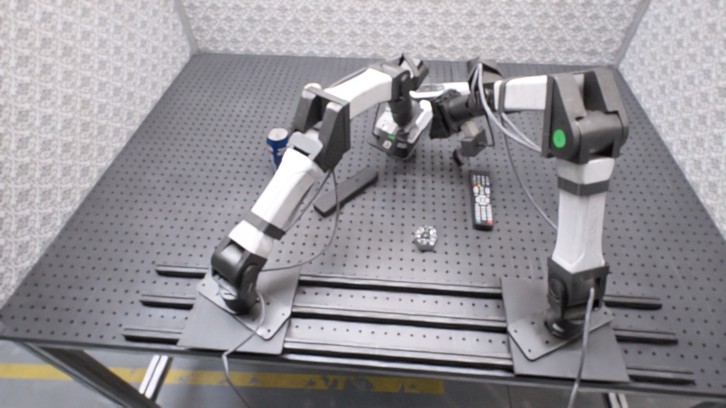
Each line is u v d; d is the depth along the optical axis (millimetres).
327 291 849
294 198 746
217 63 1480
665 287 848
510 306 793
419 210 997
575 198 616
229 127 1225
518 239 935
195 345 747
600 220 628
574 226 632
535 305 794
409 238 939
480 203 980
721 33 975
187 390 1504
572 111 570
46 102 909
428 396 1482
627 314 808
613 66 1426
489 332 786
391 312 794
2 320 812
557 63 1453
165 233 956
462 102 905
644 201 1010
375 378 1526
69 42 962
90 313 821
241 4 1389
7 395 1499
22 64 847
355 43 1460
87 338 785
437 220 975
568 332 722
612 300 807
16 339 802
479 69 816
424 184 1056
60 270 890
